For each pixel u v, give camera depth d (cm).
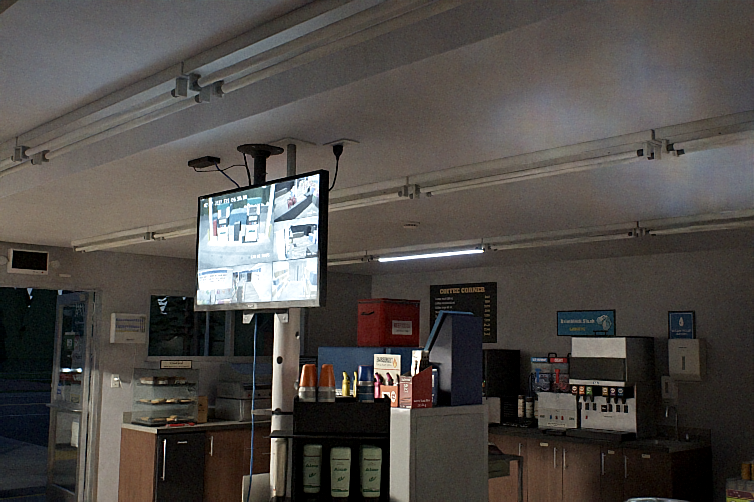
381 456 250.4
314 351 918.1
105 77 262.2
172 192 461.0
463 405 313.6
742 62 240.5
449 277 896.0
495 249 634.2
